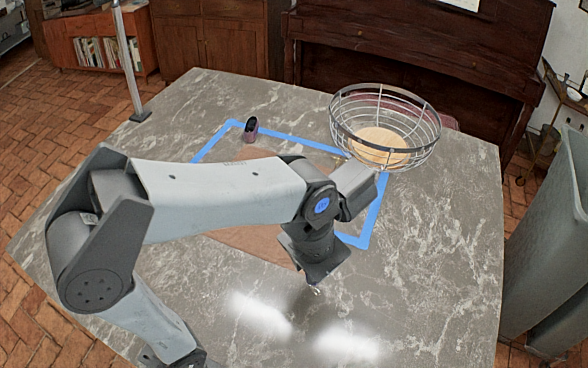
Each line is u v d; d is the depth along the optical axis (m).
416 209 0.793
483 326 0.572
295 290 0.650
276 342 0.575
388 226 0.758
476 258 0.689
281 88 1.170
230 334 0.583
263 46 2.079
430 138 0.989
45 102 2.680
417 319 0.598
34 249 0.683
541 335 0.968
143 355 0.531
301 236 0.436
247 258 0.701
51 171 1.978
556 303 0.819
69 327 1.249
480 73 1.453
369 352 0.557
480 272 0.662
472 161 0.921
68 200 0.249
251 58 2.169
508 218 1.719
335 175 0.460
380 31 1.542
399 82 1.964
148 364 0.519
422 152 0.941
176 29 2.203
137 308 0.290
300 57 2.084
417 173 0.880
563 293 0.776
